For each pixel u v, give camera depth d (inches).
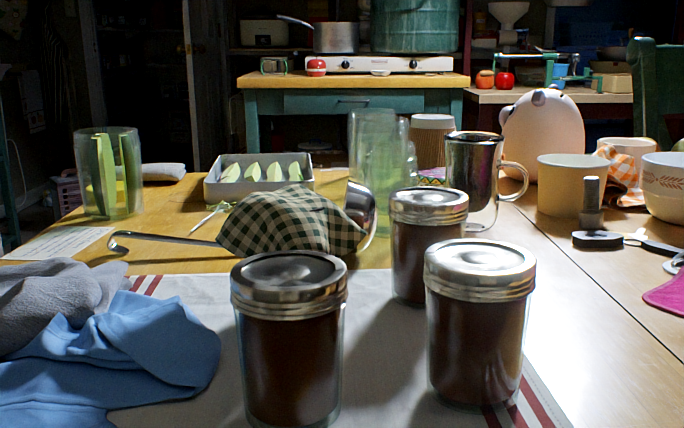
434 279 15.21
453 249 16.42
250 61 171.22
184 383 16.72
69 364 17.50
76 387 16.80
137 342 17.46
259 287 13.72
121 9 219.62
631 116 92.98
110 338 17.66
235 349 19.16
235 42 167.79
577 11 300.79
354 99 90.15
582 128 39.78
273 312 13.67
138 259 27.14
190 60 137.10
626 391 16.96
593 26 273.80
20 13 139.02
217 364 17.71
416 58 92.66
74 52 169.03
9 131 143.15
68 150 174.74
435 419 15.63
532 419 15.63
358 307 22.16
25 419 15.47
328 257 15.61
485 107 91.50
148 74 239.74
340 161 101.94
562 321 21.15
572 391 16.96
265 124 108.93
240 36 160.76
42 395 16.32
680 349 19.24
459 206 20.83
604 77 92.01
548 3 96.79
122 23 205.92
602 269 25.90
